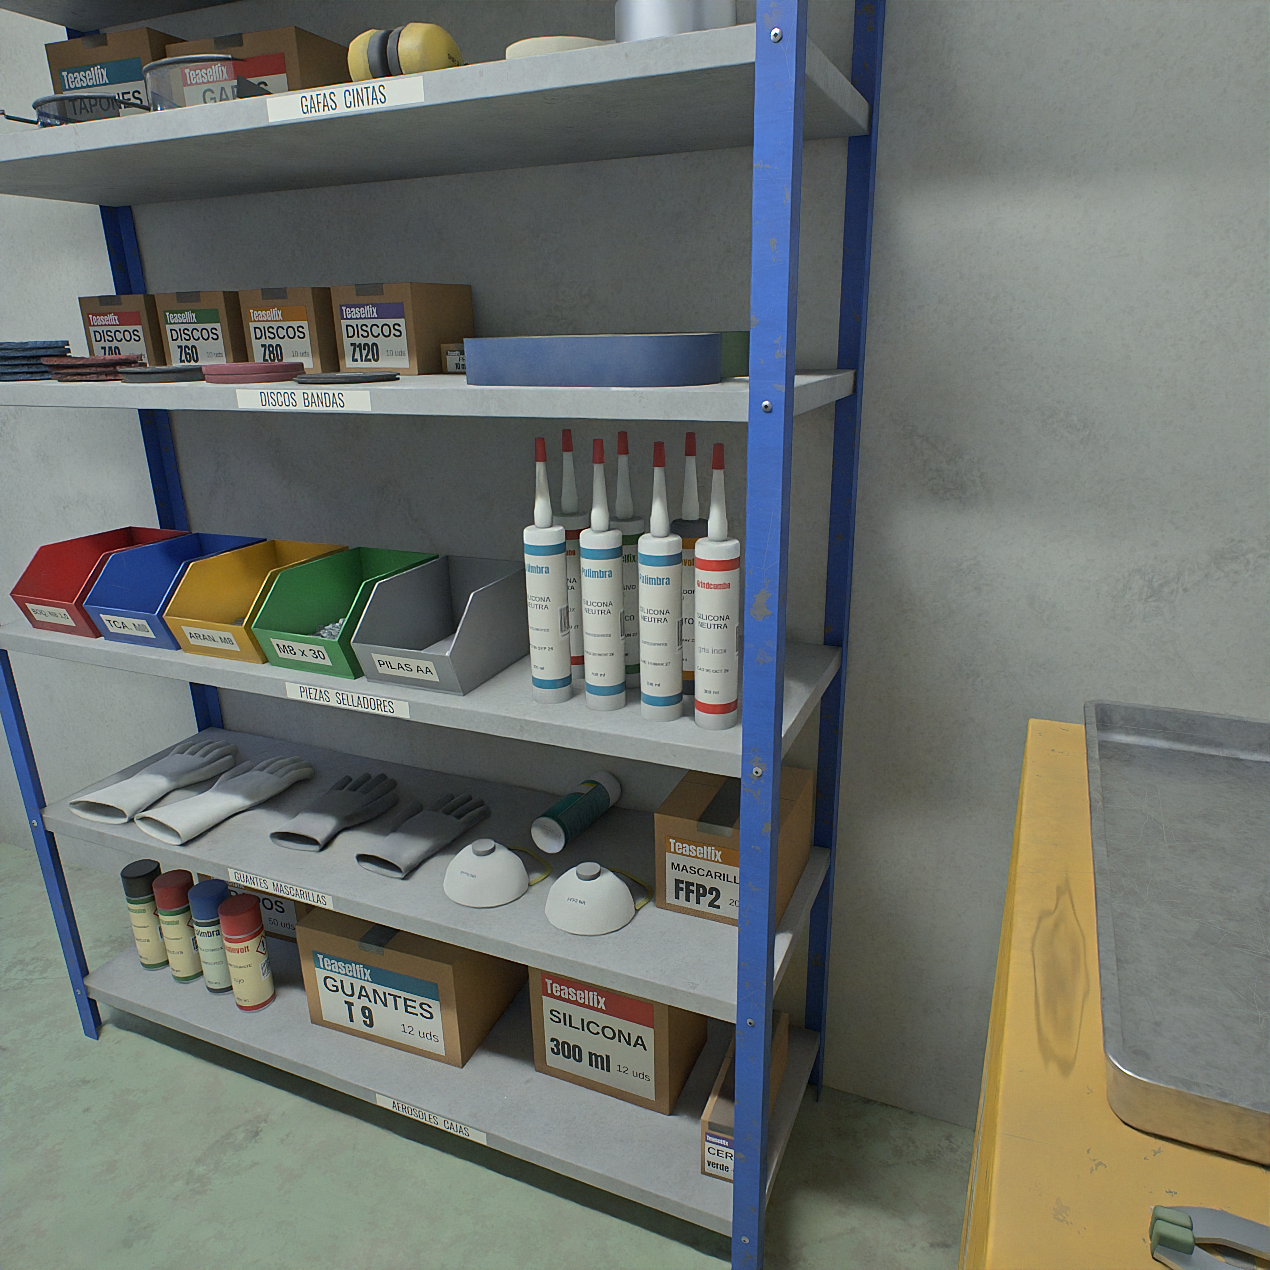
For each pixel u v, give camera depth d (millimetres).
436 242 1398
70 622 1425
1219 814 660
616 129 1052
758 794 1002
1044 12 1021
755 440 884
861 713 1357
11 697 1540
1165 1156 398
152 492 1801
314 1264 1306
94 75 1358
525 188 1317
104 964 1750
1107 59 1011
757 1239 1206
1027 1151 402
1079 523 1164
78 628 1430
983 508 1204
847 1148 1470
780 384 859
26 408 1871
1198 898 566
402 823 1489
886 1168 1434
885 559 1274
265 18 1397
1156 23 986
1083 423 1128
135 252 1626
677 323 1289
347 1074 1479
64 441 1856
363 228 1440
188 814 1505
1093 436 1128
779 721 989
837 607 1315
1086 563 1175
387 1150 1484
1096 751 689
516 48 910
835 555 1294
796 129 797
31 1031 1755
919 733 1331
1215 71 978
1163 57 992
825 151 1149
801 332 1227
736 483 1326
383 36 1041
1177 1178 388
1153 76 1000
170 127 1049
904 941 1445
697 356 946
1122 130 1025
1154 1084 393
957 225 1117
